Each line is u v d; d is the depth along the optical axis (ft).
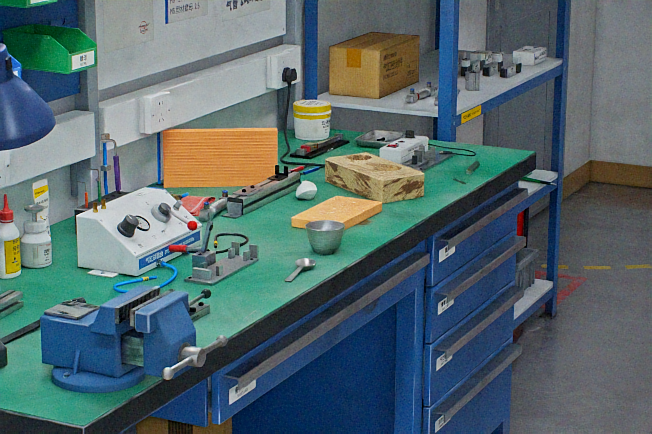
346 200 12.433
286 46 14.803
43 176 11.973
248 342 9.896
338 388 13.232
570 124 23.186
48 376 9.055
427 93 15.553
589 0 23.279
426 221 12.227
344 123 16.475
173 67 13.197
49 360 9.004
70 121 11.764
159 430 12.896
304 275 10.849
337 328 11.173
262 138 13.026
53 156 11.629
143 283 10.669
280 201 12.666
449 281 12.965
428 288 12.680
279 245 11.517
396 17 17.309
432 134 18.606
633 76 23.636
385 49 15.474
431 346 12.796
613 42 23.648
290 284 10.662
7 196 11.613
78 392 8.828
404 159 13.781
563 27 17.598
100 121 12.185
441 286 12.831
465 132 19.530
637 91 23.662
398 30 17.397
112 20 12.327
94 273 10.836
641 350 17.336
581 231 21.716
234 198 12.244
